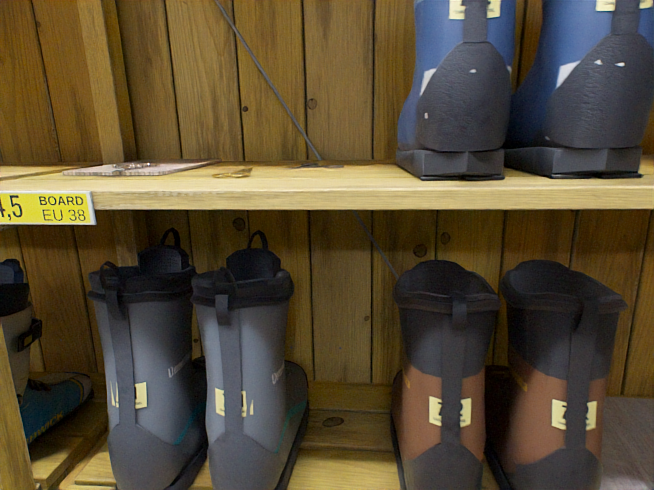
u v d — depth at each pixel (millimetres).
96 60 739
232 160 829
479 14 406
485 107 419
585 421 504
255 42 773
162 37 786
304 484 637
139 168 608
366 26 747
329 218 838
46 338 972
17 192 442
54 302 947
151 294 536
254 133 813
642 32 400
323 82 777
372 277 863
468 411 514
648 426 745
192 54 788
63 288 936
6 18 806
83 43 803
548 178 456
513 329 543
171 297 552
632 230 789
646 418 764
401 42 749
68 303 944
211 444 554
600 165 427
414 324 514
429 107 436
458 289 602
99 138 773
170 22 779
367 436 731
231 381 531
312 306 892
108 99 753
